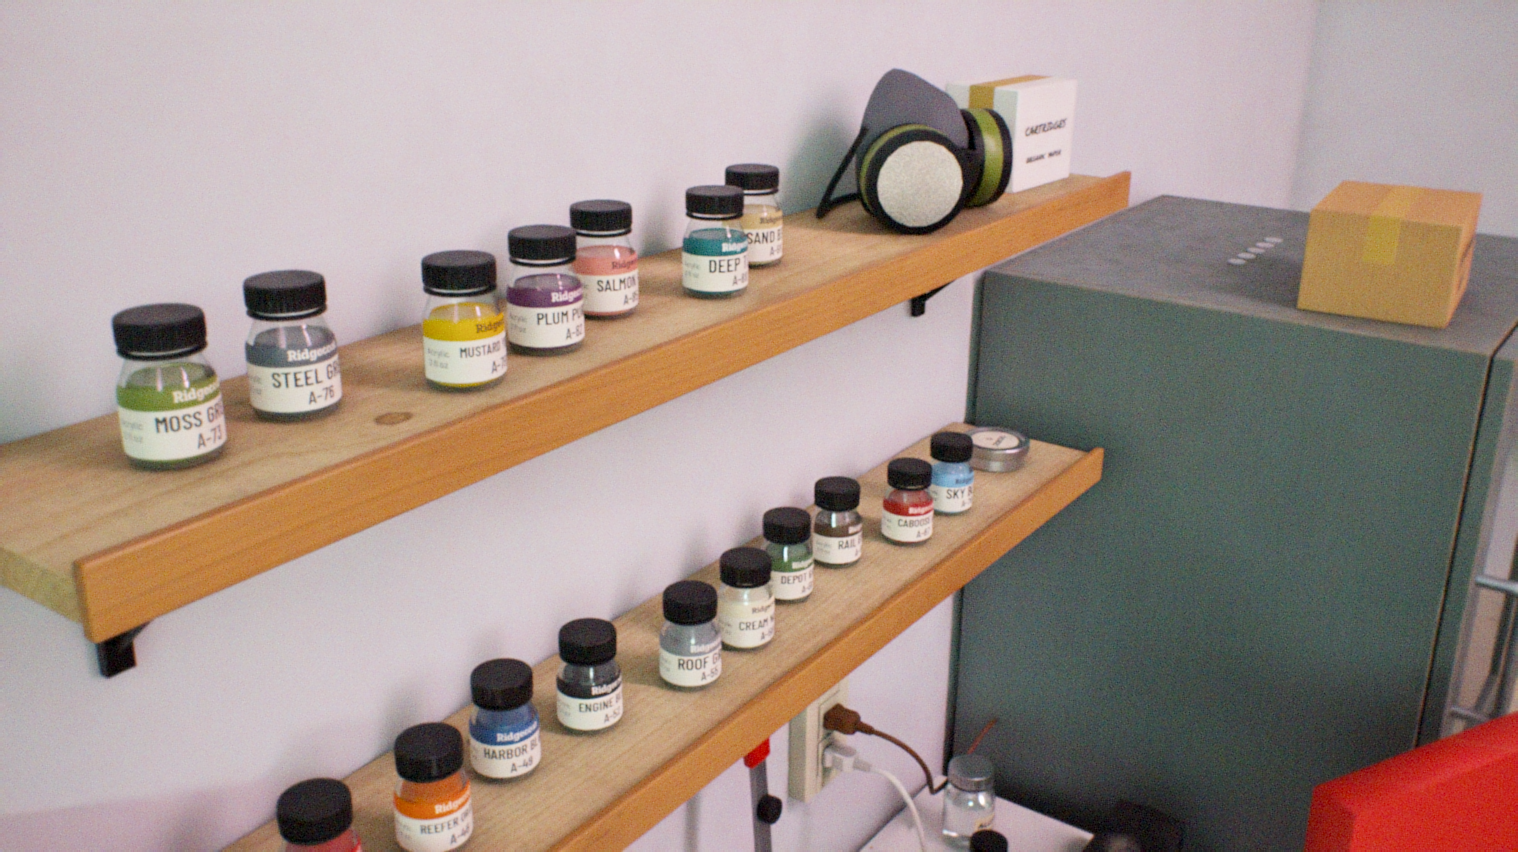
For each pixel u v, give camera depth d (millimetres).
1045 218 1116
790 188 1107
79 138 636
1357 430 1226
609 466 994
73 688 690
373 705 855
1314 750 1329
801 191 1120
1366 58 2163
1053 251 1468
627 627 1016
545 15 854
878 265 920
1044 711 1493
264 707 788
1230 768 1385
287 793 719
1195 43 1779
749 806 1256
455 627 900
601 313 821
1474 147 2111
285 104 719
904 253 951
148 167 666
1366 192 1309
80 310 653
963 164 1022
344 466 589
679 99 973
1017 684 1504
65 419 658
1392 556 1238
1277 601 1310
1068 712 1476
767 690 922
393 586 848
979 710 1542
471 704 918
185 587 537
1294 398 1250
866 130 1048
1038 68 1426
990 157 1090
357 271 778
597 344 779
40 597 526
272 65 708
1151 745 1429
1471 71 2087
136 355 588
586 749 871
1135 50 1624
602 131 916
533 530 942
